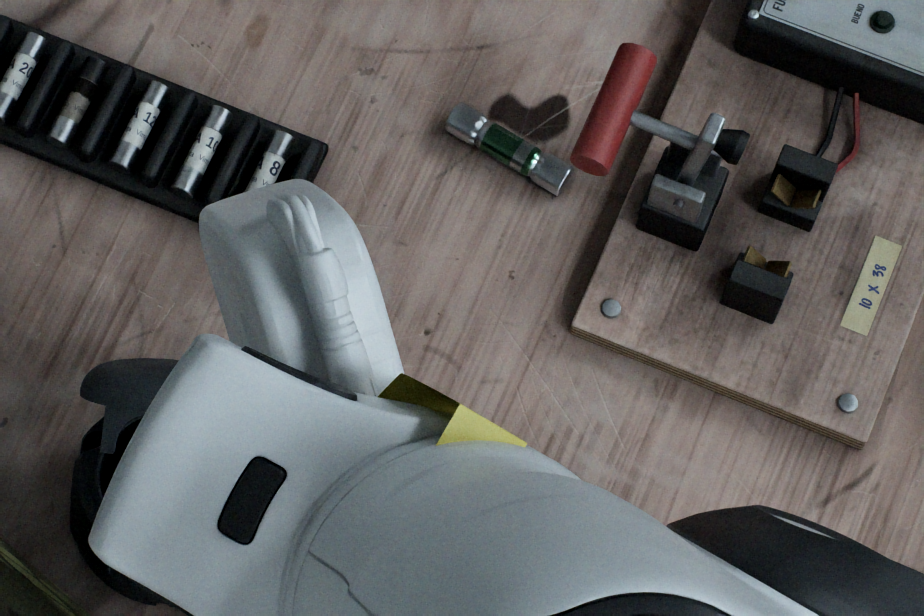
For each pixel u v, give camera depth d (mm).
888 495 891
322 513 577
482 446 574
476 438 579
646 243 910
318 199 666
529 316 912
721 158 876
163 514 583
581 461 894
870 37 904
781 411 891
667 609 463
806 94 930
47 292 914
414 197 928
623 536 487
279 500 583
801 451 896
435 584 492
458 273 918
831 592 520
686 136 848
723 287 904
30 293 914
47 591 796
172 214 925
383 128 937
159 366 826
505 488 522
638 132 937
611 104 845
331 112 939
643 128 850
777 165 890
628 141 936
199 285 916
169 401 586
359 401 596
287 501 583
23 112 919
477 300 914
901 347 897
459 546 498
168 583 583
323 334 628
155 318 911
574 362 907
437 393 620
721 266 907
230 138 929
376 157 933
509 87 943
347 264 642
